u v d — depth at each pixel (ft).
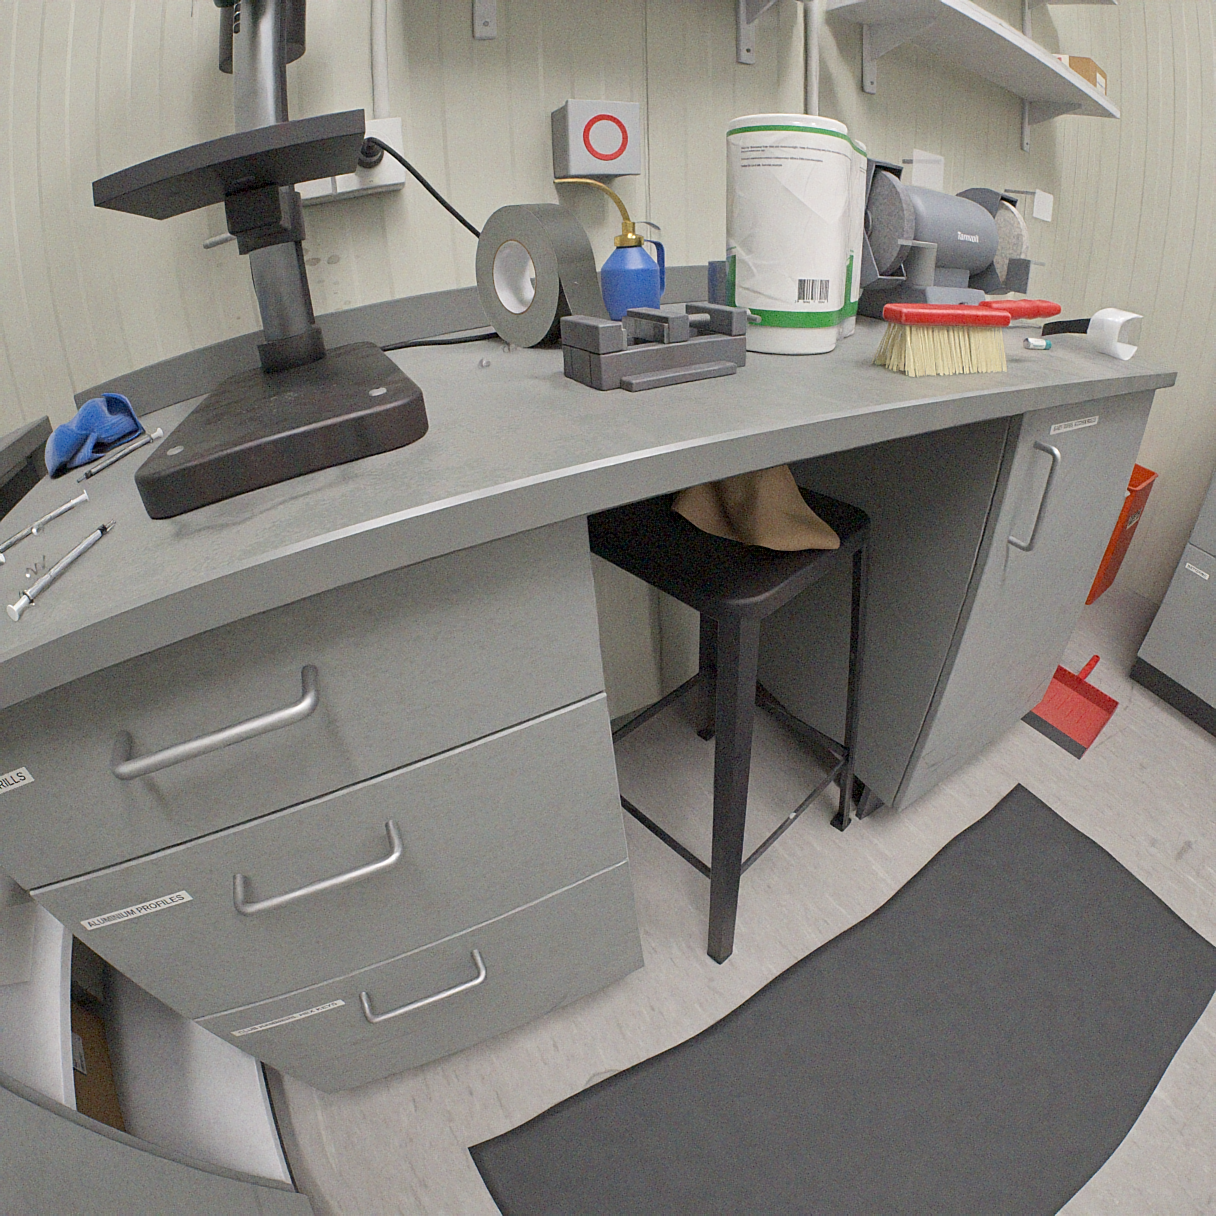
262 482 0.973
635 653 4.062
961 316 1.547
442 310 2.322
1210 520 3.281
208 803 0.968
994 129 3.334
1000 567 2.276
